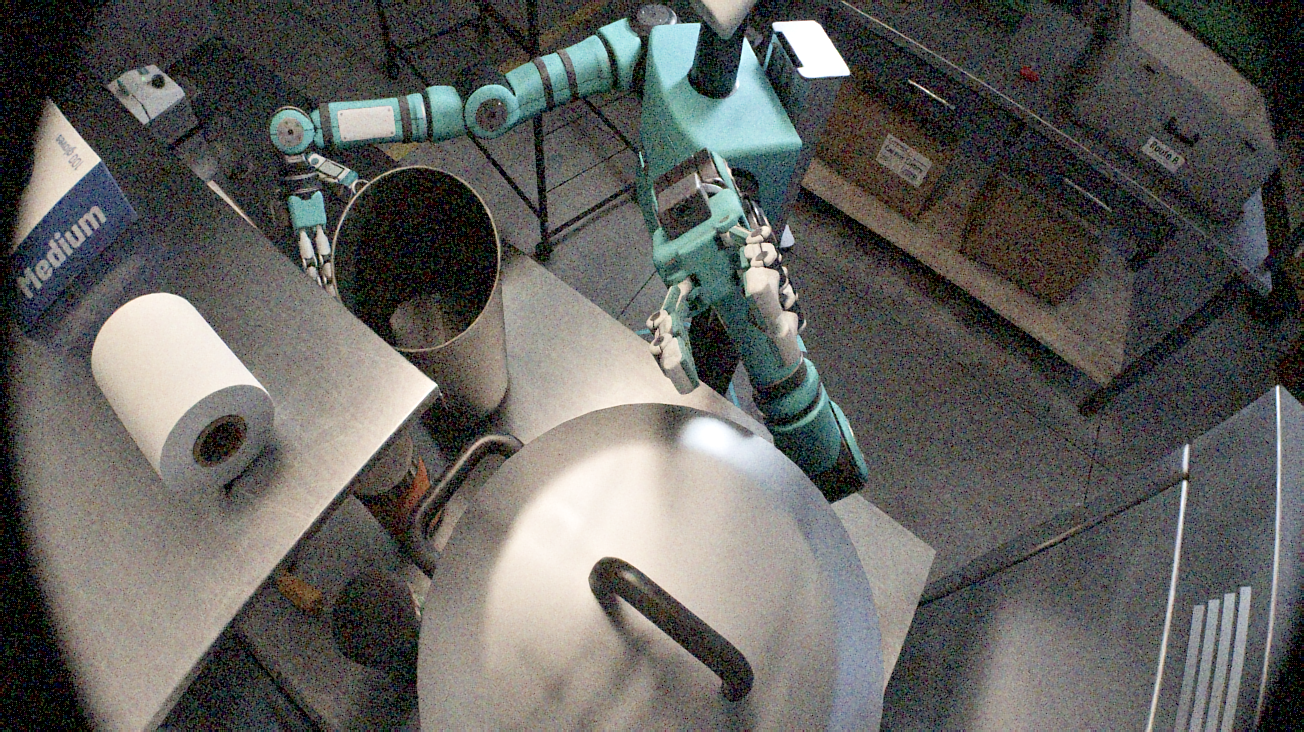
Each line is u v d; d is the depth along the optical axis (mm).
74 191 344
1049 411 2235
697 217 385
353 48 2641
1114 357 2172
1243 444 506
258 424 327
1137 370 1982
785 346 303
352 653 585
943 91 1793
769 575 340
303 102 1205
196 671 286
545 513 340
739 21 703
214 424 296
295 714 644
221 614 296
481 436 424
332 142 856
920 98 1851
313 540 812
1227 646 407
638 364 1023
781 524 357
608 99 2694
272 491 332
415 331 877
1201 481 545
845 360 2204
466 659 302
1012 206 2081
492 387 866
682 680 305
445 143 2428
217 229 409
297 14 2719
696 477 363
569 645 307
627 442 370
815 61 886
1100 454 2177
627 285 2220
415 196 798
